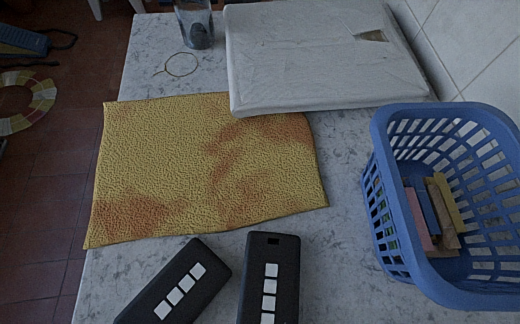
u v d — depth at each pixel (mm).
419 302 280
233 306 275
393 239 249
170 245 302
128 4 1936
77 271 1085
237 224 309
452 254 284
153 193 327
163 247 301
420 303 280
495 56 328
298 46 414
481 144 276
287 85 372
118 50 1708
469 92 365
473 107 265
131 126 373
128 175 338
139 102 393
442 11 402
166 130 372
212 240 306
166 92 410
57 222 1178
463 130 379
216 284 269
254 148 361
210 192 329
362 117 395
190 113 386
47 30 1754
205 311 272
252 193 329
